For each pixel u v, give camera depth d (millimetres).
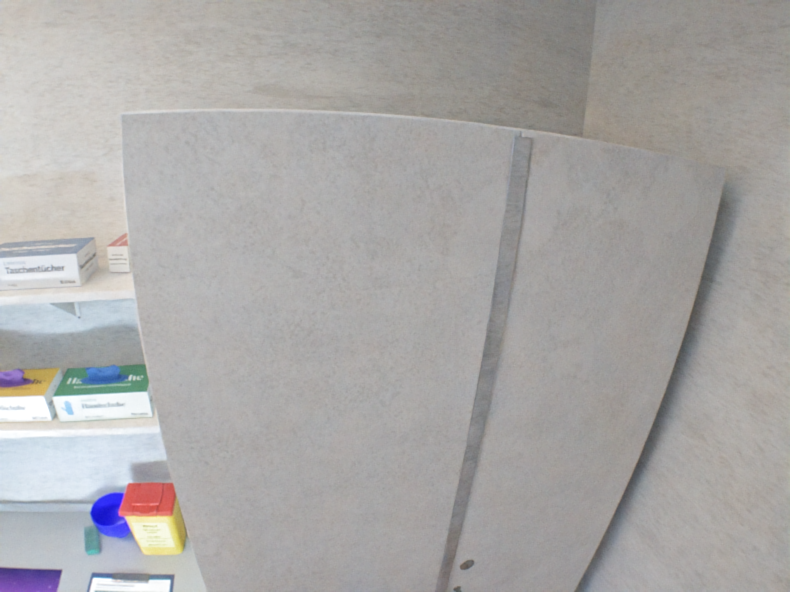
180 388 505
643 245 655
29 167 767
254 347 517
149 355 478
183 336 484
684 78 812
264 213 465
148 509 931
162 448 1107
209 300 480
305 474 611
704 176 649
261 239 474
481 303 594
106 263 854
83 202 836
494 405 673
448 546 777
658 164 608
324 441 599
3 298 654
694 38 765
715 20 706
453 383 630
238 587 663
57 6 668
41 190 793
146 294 453
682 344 887
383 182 494
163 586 911
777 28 583
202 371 507
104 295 722
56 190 806
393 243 524
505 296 599
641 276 678
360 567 730
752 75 657
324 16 858
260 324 509
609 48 1009
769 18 592
